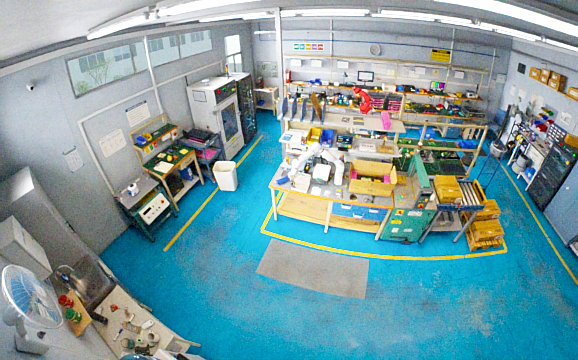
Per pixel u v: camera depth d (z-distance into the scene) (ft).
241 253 7.449
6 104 2.806
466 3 1.751
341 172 7.669
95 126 6.713
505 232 5.145
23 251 1.392
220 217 9.356
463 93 14.384
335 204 7.377
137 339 2.022
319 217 8.659
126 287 4.702
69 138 5.442
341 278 6.089
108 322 2.141
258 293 5.684
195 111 12.538
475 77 13.482
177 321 4.031
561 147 4.394
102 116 7.067
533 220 4.664
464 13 4.998
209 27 13.855
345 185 7.855
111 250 6.174
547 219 4.131
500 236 4.730
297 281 6.164
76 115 5.808
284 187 8.010
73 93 5.658
